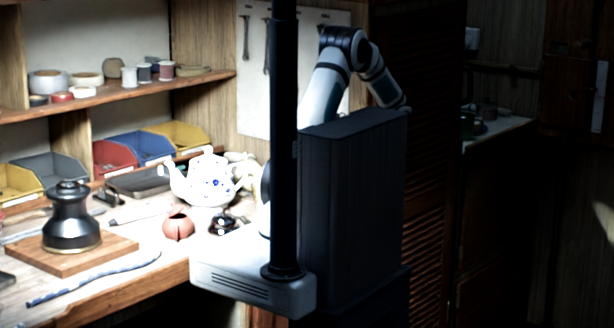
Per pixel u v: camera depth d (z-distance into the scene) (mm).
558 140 3445
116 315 1918
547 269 3594
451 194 2976
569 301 3563
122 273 1986
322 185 1686
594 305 3498
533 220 3586
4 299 1852
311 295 1712
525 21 3425
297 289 1673
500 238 3347
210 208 2363
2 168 2513
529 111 3495
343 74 1975
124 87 2580
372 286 1845
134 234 2211
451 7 2747
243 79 2773
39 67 2584
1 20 2243
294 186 1655
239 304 2288
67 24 2632
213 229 2213
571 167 3435
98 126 2793
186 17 2887
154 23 2893
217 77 2722
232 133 2869
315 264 1740
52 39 2601
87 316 1828
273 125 1617
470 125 3145
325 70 1965
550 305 3600
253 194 2408
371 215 1792
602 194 3380
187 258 2032
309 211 1719
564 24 3194
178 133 3001
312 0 2549
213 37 2830
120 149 2712
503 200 3305
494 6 3493
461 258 3118
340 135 1661
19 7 2192
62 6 2607
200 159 2359
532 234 3603
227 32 2787
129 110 2879
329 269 1722
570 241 3504
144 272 1993
